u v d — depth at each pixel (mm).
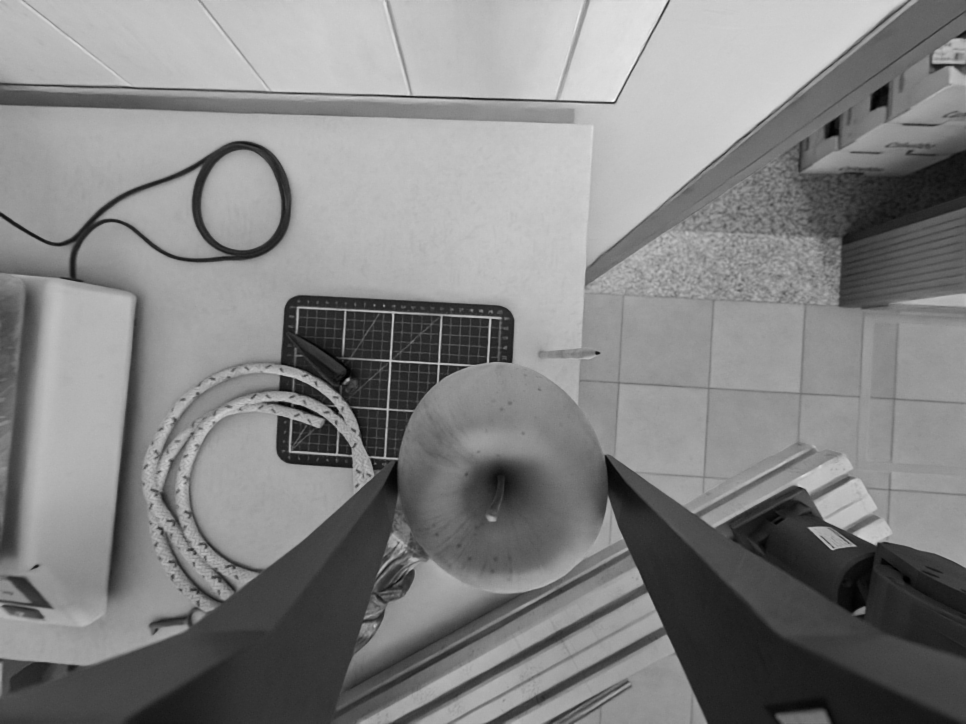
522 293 312
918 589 162
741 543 260
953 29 224
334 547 71
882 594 167
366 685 307
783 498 260
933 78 795
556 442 84
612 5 225
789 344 1128
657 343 1143
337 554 72
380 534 93
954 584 155
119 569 324
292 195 321
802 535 231
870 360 1117
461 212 315
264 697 52
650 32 243
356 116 347
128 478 324
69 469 269
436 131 316
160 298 324
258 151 314
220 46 274
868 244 1047
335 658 72
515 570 82
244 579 309
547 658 269
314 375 311
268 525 319
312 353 295
